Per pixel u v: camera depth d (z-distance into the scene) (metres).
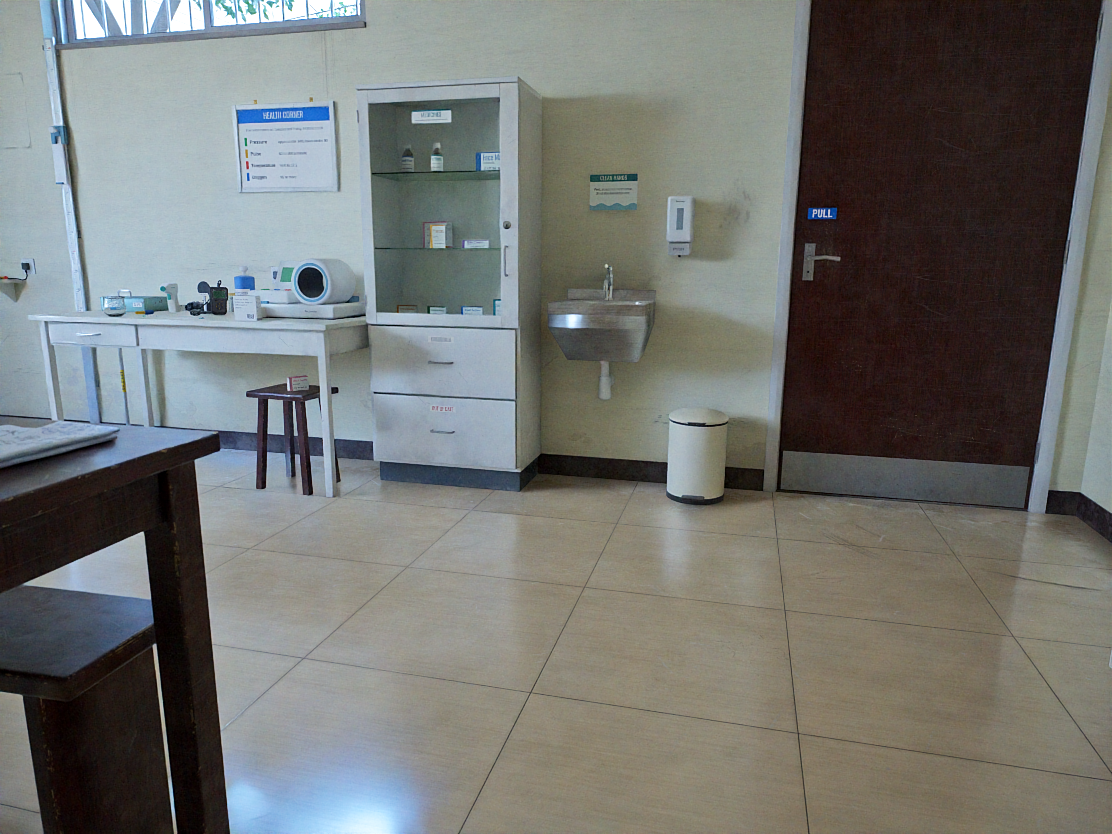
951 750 1.538
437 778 1.441
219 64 3.544
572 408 3.451
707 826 1.324
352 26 3.330
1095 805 1.384
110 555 2.516
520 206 2.984
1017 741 1.570
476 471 3.289
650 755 1.514
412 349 3.200
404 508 3.026
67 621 1.135
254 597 2.211
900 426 3.116
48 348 3.370
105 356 4.044
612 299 3.238
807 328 3.130
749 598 2.234
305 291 3.278
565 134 3.215
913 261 2.981
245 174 3.616
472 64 3.253
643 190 3.181
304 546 2.611
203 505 3.040
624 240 3.242
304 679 1.778
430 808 1.361
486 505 3.073
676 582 2.343
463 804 1.372
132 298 3.764
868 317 3.063
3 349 4.208
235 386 3.878
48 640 1.078
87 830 1.103
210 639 1.124
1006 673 1.833
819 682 1.786
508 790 1.410
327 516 2.922
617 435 3.424
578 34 3.121
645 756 1.511
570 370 3.418
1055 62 2.735
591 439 3.458
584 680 1.785
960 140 2.858
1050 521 2.941
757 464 3.292
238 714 1.638
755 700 1.709
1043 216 2.841
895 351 3.064
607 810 1.360
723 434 3.080
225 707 1.664
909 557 2.562
